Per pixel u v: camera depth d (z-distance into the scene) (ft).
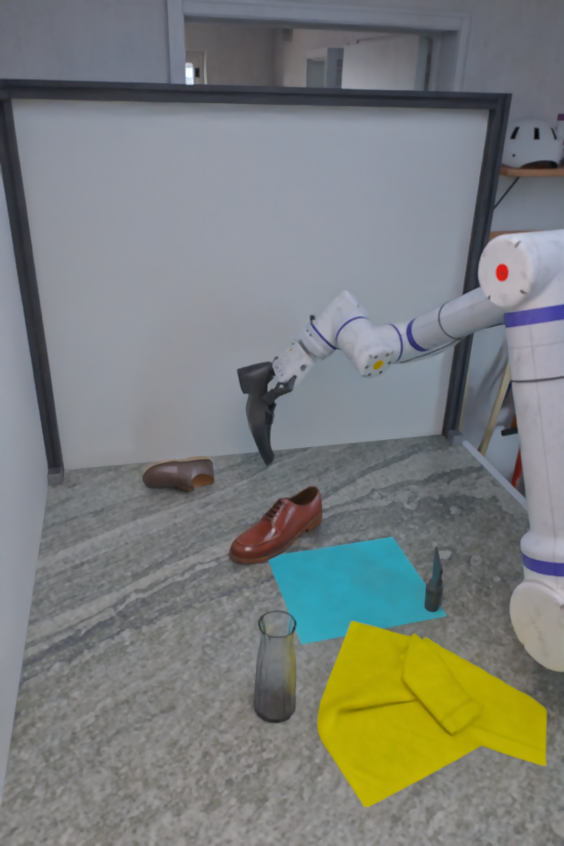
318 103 5.403
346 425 7.001
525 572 3.868
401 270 6.367
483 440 9.264
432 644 4.427
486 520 5.892
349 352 5.293
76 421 6.269
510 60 7.478
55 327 5.834
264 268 6.041
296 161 5.691
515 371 3.692
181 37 6.528
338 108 5.581
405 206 6.095
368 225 6.093
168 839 3.335
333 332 5.457
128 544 5.454
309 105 5.517
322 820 3.442
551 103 7.822
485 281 3.686
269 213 5.833
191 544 5.475
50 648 4.435
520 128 7.221
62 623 4.642
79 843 3.306
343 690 4.179
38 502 5.538
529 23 7.354
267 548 5.288
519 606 3.894
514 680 4.295
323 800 3.539
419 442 7.165
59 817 3.420
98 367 6.086
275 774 3.665
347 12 6.812
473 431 9.699
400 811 3.496
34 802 3.488
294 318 6.327
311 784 3.618
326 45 14.646
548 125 7.189
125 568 5.184
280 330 6.347
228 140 5.489
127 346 6.063
